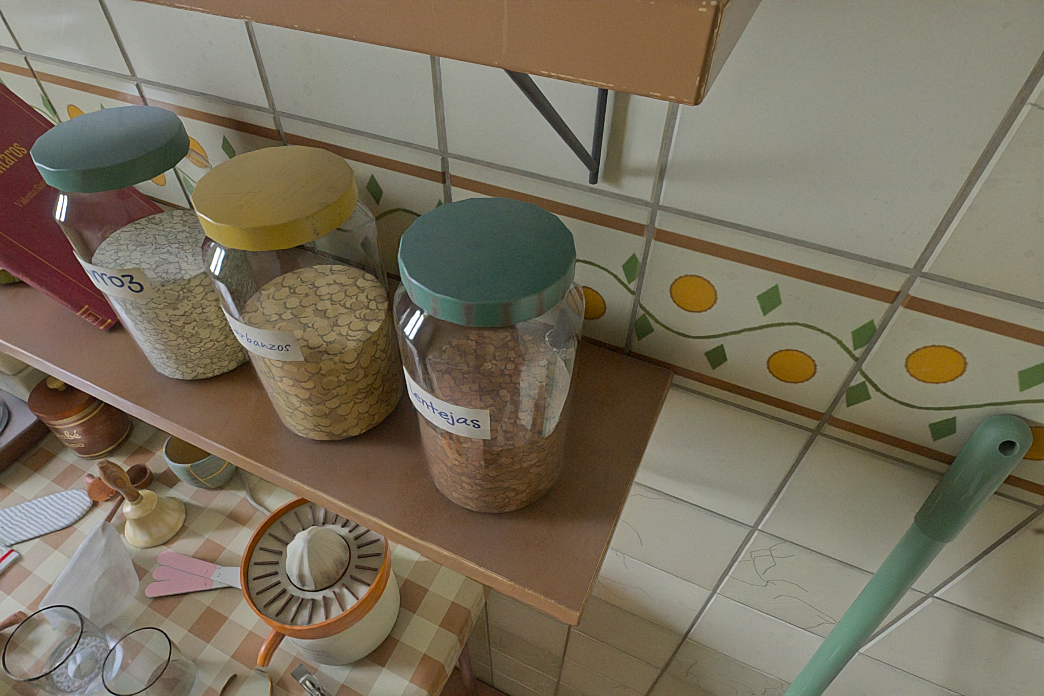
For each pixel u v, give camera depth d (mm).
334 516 692
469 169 406
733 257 364
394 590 736
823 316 365
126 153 324
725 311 394
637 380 439
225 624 752
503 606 973
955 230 298
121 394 423
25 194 439
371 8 133
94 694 692
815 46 272
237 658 724
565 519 361
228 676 710
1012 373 336
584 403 423
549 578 335
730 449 482
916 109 271
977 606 481
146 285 362
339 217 299
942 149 277
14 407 937
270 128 461
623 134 341
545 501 369
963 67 253
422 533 353
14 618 734
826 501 474
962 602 486
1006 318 317
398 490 373
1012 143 263
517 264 260
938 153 279
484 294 245
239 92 449
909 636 548
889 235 315
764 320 385
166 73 469
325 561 626
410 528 355
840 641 478
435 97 379
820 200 318
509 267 258
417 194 442
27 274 423
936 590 492
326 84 408
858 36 262
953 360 346
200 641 737
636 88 120
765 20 273
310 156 323
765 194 329
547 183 388
